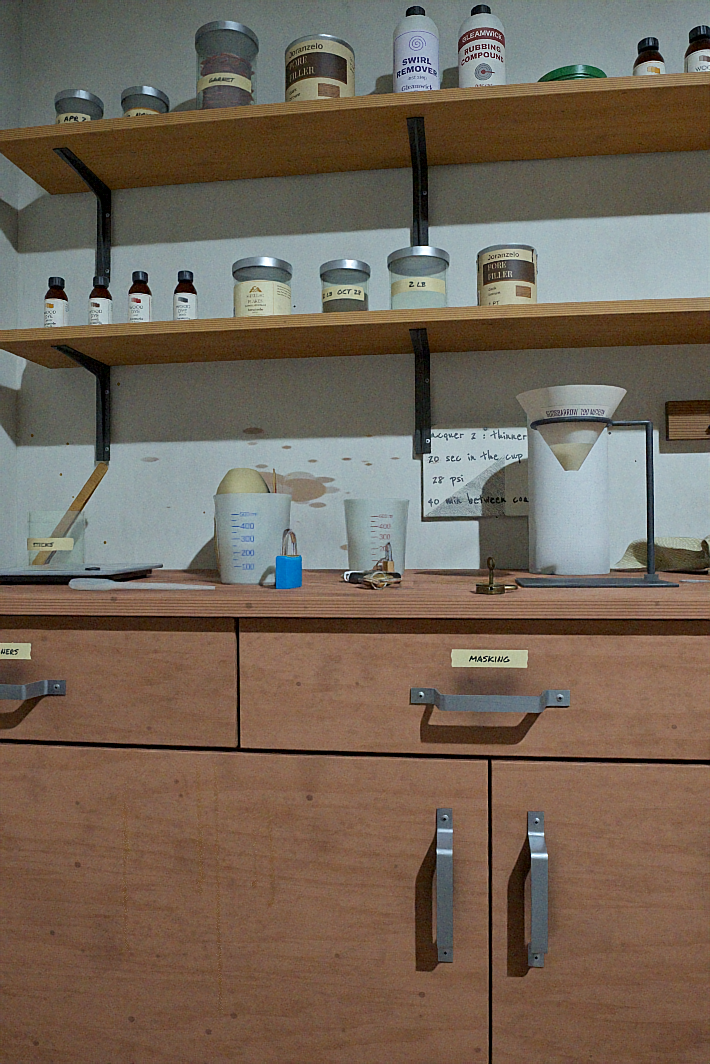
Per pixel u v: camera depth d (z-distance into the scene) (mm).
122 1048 749
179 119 1110
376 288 1271
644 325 1083
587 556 1035
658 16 1213
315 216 1286
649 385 1211
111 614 738
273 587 846
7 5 1316
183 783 742
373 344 1188
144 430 1322
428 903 710
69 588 851
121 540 1326
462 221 1253
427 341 1160
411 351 1236
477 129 1134
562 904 694
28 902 763
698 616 666
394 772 715
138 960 747
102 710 754
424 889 710
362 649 720
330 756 725
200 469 1308
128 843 749
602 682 691
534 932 666
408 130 1131
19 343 1154
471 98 1054
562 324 1077
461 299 1252
